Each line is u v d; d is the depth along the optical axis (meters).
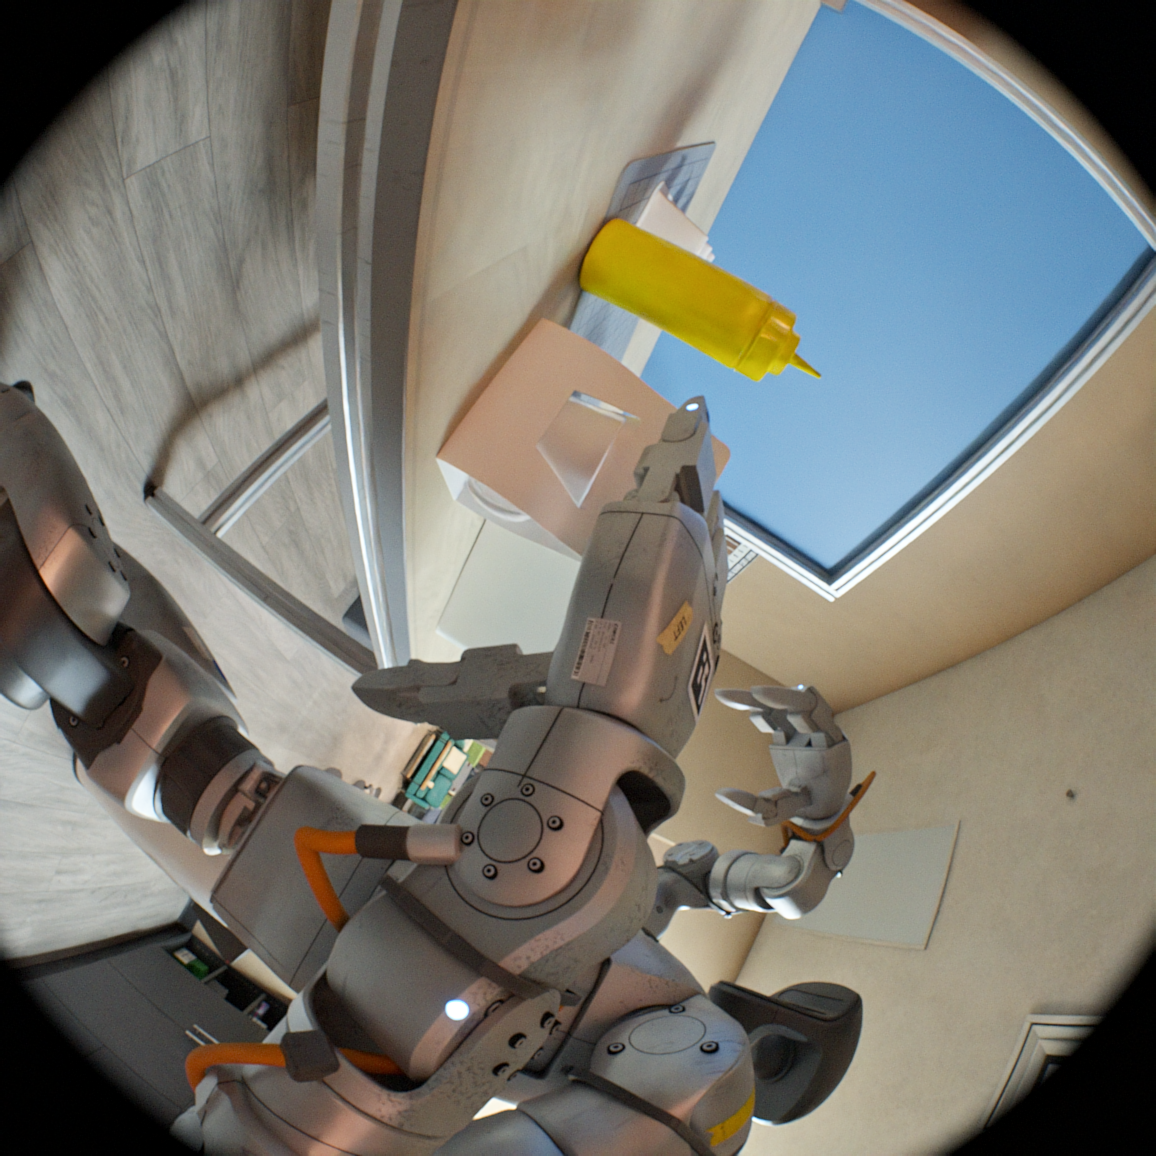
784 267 0.785
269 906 0.199
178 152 0.471
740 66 0.330
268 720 2.096
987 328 0.651
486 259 0.230
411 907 0.104
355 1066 0.074
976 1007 0.949
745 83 0.382
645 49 0.191
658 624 0.148
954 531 1.744
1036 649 1.725
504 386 0.340
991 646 2.045
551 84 0.161
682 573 0.159
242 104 0.504
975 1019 0.912
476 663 0.185
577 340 0.352
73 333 0.505
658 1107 0.116
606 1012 0.196
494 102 0.144
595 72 0.177
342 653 0.858
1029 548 1.565
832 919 2.013
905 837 1.934
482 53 0.116
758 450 1.121
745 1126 0.123
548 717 0.137
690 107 0.313
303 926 0.191
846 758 0.397
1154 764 0.836
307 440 1.082
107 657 0.215
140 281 0.584
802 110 0.542
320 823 0.231
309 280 1.014
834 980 1.698
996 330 0.642
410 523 0.352
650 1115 0.113
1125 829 0.835
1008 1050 0.686
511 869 0.107
